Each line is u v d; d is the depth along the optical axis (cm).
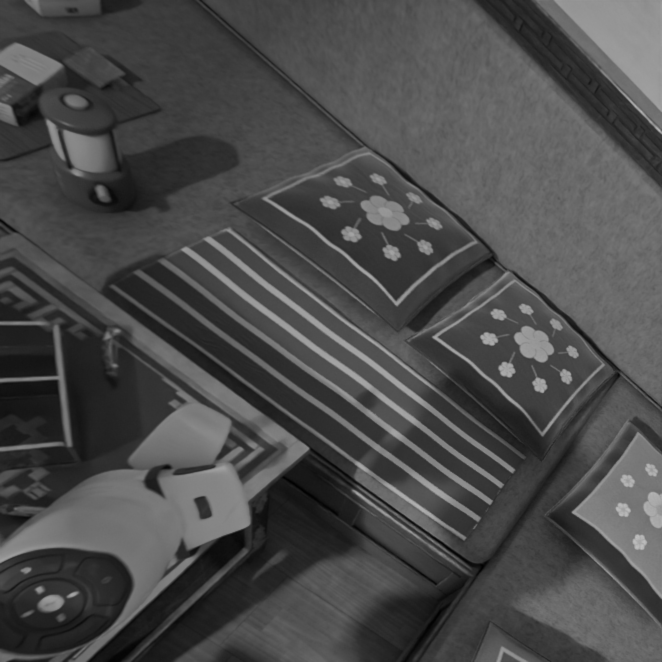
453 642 97.3
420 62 111.7
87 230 89.9
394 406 108.9
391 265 111.1
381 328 115.0
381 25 109.3
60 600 30.6
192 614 110.5
